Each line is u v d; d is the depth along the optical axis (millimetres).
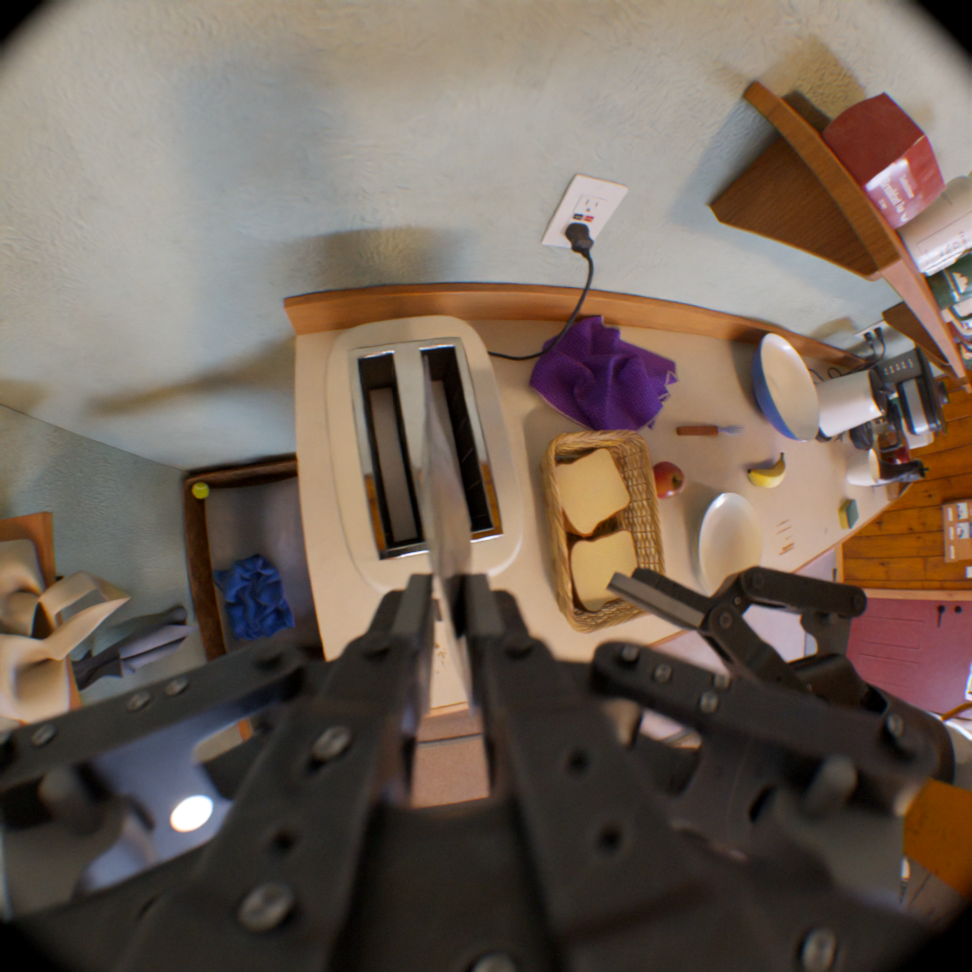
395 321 297
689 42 107
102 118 74
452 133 217
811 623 91
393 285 430
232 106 131
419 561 271
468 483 353
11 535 253
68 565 450
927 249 126
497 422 302
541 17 108
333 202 269
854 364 815
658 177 269
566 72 157
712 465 586
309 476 440
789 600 92
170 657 762
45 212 105
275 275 348
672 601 109
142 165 137
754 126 171
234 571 997
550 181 284
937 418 449
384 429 351
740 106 154
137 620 661
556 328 553
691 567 543
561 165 262
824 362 793
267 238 288
